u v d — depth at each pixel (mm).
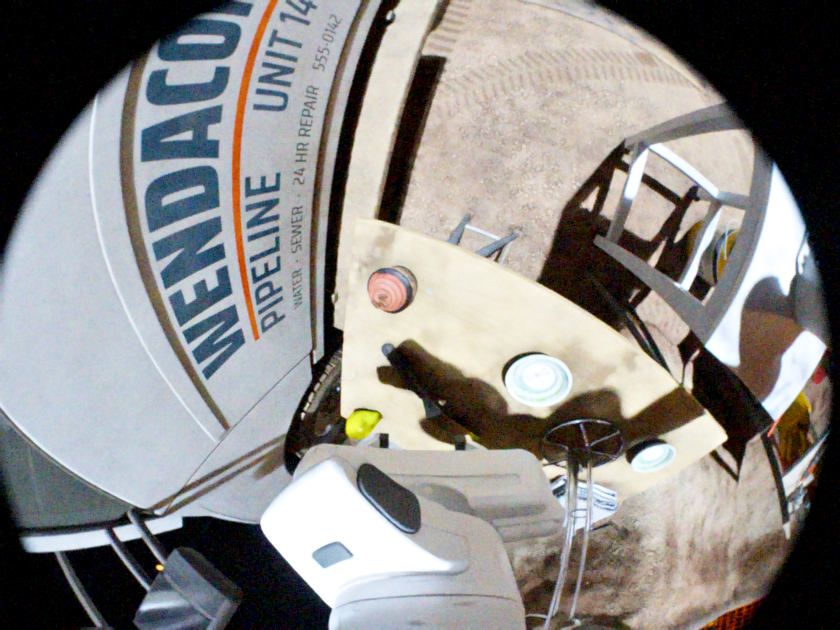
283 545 83
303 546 80
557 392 323
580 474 438
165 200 182
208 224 284
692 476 592
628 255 416
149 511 330
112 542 183
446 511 97
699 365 702
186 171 182
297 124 288
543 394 340
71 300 101
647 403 272
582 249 750
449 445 548
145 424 303
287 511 81
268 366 667
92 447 174
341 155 828
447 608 55
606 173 507
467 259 272
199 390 436
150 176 133
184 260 278
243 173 279
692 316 200
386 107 392
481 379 386
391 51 246
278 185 367
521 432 428
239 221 341
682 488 585
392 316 375
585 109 361
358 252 321
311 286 702
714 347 160
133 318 223
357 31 146
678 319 673
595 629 51
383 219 1008
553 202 688
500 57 317
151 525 348
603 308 856
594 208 624
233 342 490
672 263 564
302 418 1087
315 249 621
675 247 518
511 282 268
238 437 651
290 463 1900
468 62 376
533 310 279
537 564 1084
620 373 270
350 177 574
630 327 483
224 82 104
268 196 365
